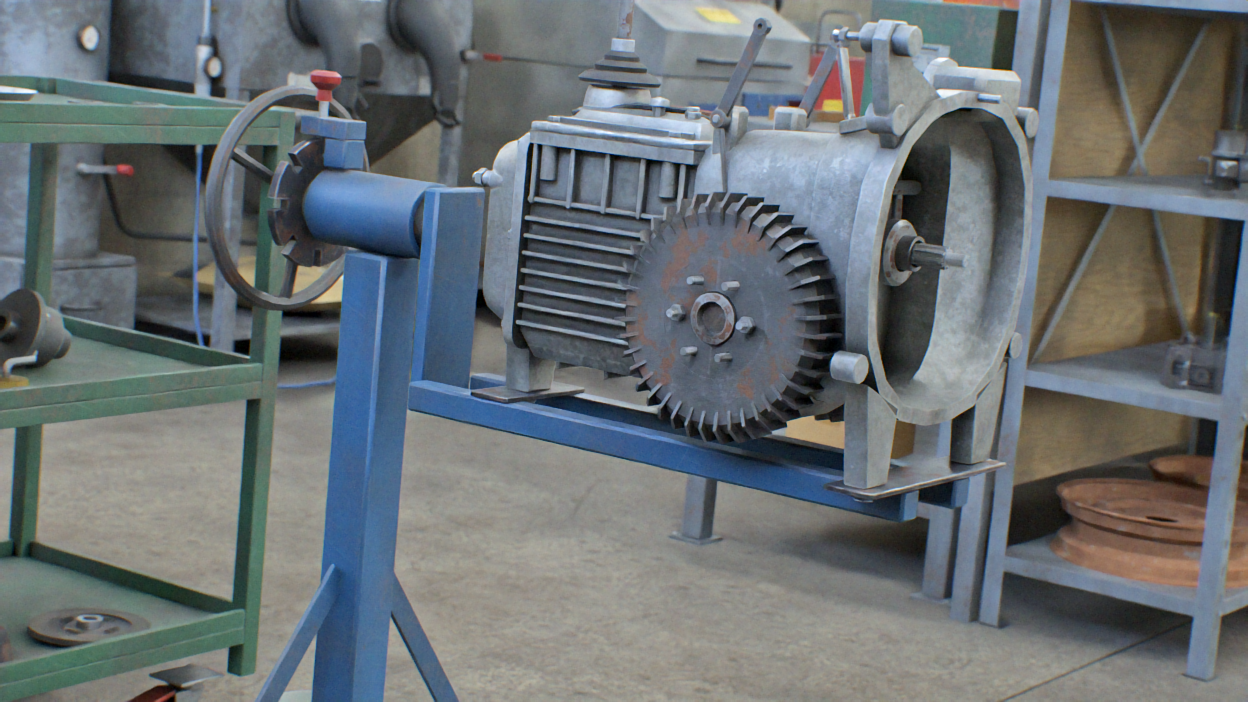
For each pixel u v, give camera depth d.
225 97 6.107
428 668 2.641
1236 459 4.071
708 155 2.136
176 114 2.937
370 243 2.435
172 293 6.914
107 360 3.196
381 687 2.534
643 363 2.125
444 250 2.385
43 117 2.764
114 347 3.309
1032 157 4.297
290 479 5.074
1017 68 4.230
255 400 3.149
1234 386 4.051
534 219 2.245
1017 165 2.150
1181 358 4.211
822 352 2.033
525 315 2.271
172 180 6.842
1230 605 4.176
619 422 2.247
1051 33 4.208
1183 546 4.248
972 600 4.364
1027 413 4.459
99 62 5.978
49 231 3.400
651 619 4.179
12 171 5.897
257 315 3.137
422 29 6.450
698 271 2.085
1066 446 4.636
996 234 2.190
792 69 7.950
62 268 5.945
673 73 7.362
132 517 4.600
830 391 2.091
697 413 2.095
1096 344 4.678
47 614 3.116
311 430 5.647
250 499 3.167
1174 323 5.002
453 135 6.783
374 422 2.453
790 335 2.031
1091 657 4.205
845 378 1.956
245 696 3.527
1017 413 4.297
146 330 6.852
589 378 6.818
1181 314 4.966
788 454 2.223
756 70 7.763
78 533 4.435
